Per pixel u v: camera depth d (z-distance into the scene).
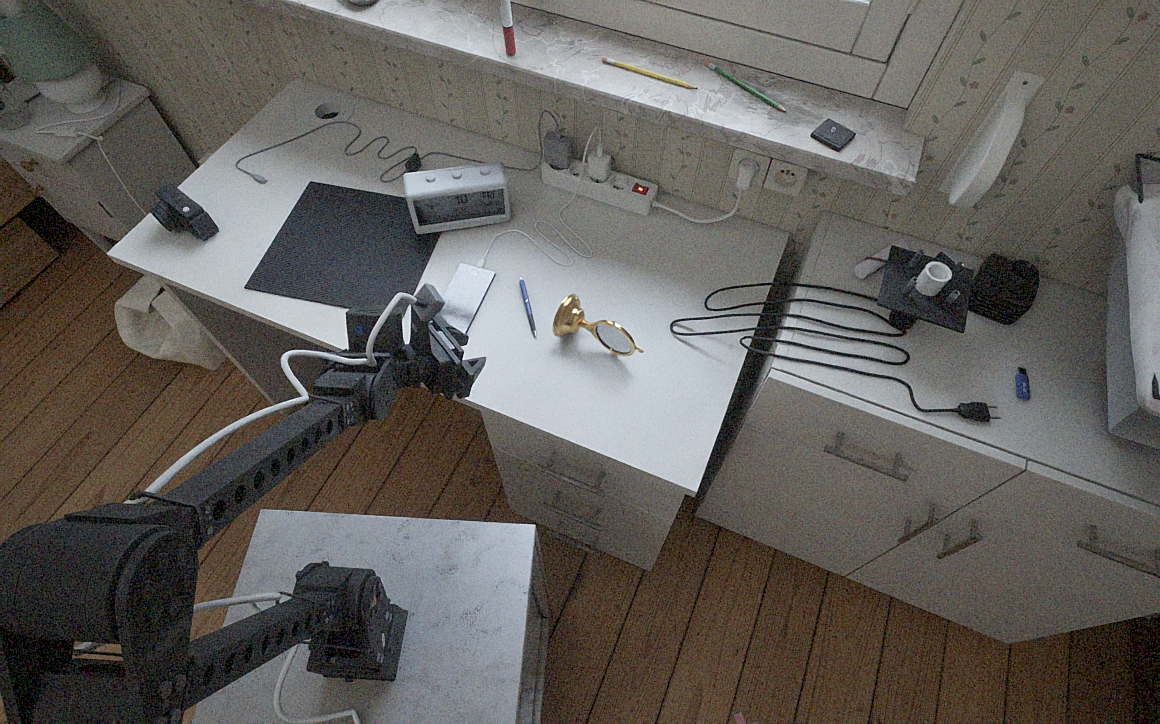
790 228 1.256
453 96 1.332
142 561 0.353
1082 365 1.021
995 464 0.950
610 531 1.432
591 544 1.596
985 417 0.956
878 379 1.001
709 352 1.114
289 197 1.282
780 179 1.133
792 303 1.073
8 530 1.668
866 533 1.319
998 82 0.892
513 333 1.126
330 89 1.454
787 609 1.607
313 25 1.328
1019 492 0.983
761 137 0.983
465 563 0.912
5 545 0.354
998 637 1.488
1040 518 1.018
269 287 1.162
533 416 1.045
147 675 0.363
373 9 1.135
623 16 1.089
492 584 0.898
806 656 1.552
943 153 1.007
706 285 1.189
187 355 1.838
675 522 1.714
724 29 1.037
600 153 1.219
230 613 0.871
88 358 1.936
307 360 1.840
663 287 1.185
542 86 1.068
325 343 1.115
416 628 0.866
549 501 1.433
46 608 0.340
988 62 0.876
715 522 1.621
